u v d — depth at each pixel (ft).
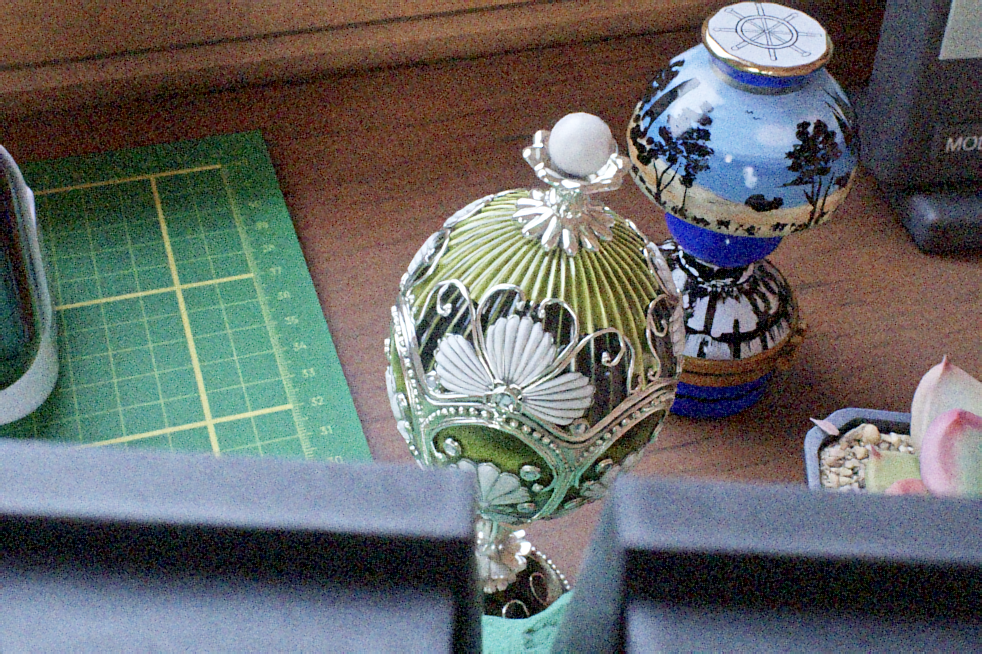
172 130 1.348
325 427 1.062
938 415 0.759
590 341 0.685
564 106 1.419
